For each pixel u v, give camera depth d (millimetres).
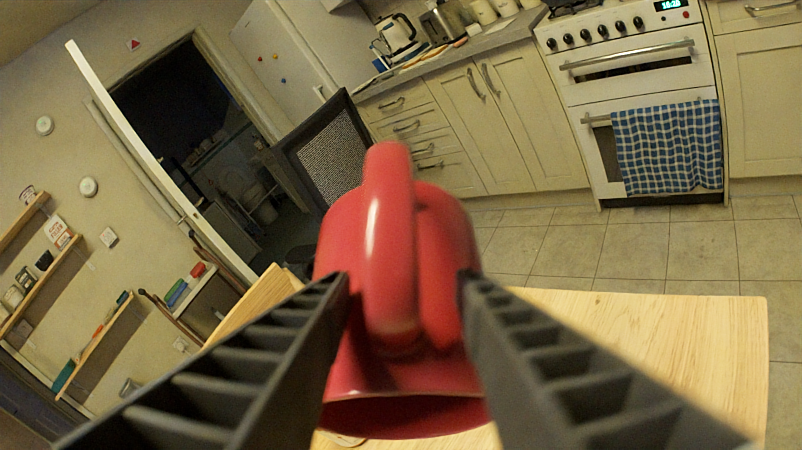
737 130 805
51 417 1921
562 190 1607
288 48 1734
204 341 1913
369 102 1803
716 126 799
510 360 56
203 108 4120
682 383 247
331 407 145
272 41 1750
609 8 832
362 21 1969
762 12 520
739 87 713
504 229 1802
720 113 819
